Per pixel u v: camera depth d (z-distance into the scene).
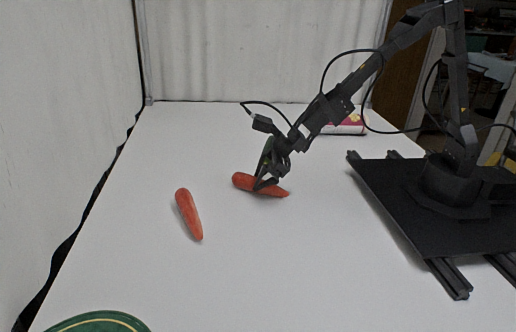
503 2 6.483
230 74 1.348
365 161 0.913
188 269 0.575
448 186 0.714
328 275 0.586
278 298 0.535
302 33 1.326
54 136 0.558
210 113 1.263
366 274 0.594
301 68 1.392
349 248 0.651
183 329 0.476
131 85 1.145
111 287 0.530
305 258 0.618
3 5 0.429
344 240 0.671
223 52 1.308
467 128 0.675
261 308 0.516
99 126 0.792
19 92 0.471
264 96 1.425
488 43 6.144
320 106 0.696
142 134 1.052
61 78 0.603
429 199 0.747
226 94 1.386
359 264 0.615
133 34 1.157
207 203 0.750
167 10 1.203
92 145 0.756
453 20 0.569
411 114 3.100
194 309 0.506
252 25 1.274
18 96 0.470
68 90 0.637
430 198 0.748
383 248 0.658
